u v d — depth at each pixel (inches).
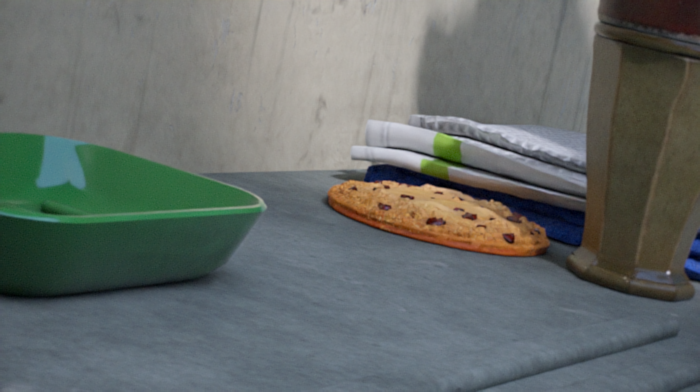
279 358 17.84
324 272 22.57
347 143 32.58
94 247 18.00
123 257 18.55
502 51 37.21
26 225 17.28
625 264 25.86
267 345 18.26
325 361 18.12
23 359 15.87
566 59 40.10
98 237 17.95
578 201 28.77
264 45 29.39
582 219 29.04
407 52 33.69
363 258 24.07
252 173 29.32
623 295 25.56
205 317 18.86
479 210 27.67
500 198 29.72
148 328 17.90
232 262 21.95
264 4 29.08
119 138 26.64
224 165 29.25
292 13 29.88
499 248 26.62
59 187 22.00
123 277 18.79
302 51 30.45
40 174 21.97
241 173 29.06
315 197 28.28
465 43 35.67
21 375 15.38
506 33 37.16
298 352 18.25
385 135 30.74
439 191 28.54
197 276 20.22
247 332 18.61
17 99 24.44
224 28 28.27
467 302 22.65
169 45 27.13
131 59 26.41
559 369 20.04
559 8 39.11
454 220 26.79
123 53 26.21
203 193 21.50
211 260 20.10
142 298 19.10
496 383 18.62
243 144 29.59
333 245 24.53
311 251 23.76
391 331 20.10
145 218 18.47
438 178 30.34
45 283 17.80
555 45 39.41
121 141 26.70
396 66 33.46
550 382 19.33
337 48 31.43
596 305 24.35
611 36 25.47
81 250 17.84
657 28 24.94
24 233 17.33
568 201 28.83
